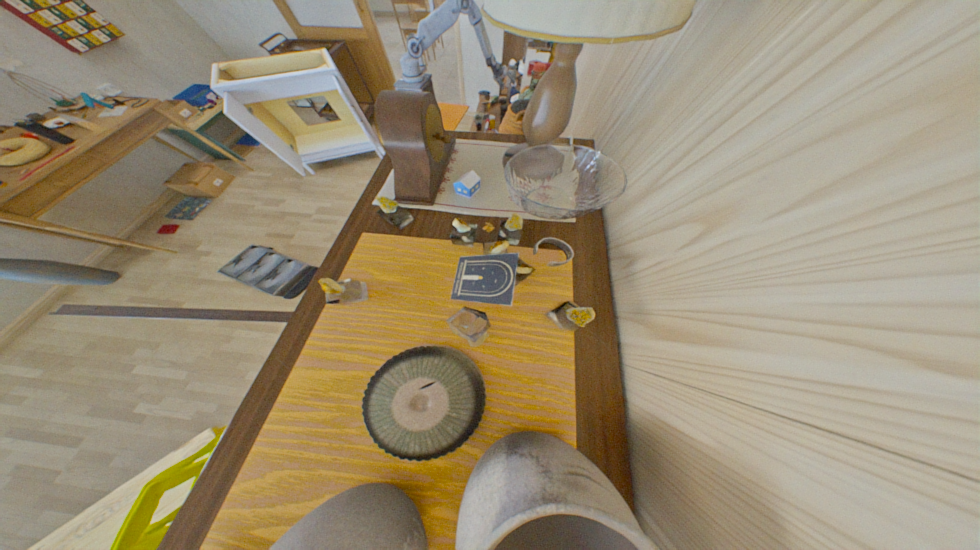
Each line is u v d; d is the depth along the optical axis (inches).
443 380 9.19
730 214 6.99
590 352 10.78
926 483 3.42
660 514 7.60
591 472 6.22
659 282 9.41
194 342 57.41
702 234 7.82
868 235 4.34
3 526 41.91
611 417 9.55
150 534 18.04
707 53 8.95
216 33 83.40
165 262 68.61
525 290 12.21
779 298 5.49
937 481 3.34
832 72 5.24
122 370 54.40
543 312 11.63
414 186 13.85
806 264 5.12
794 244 5.38
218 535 7.90
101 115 55.92
